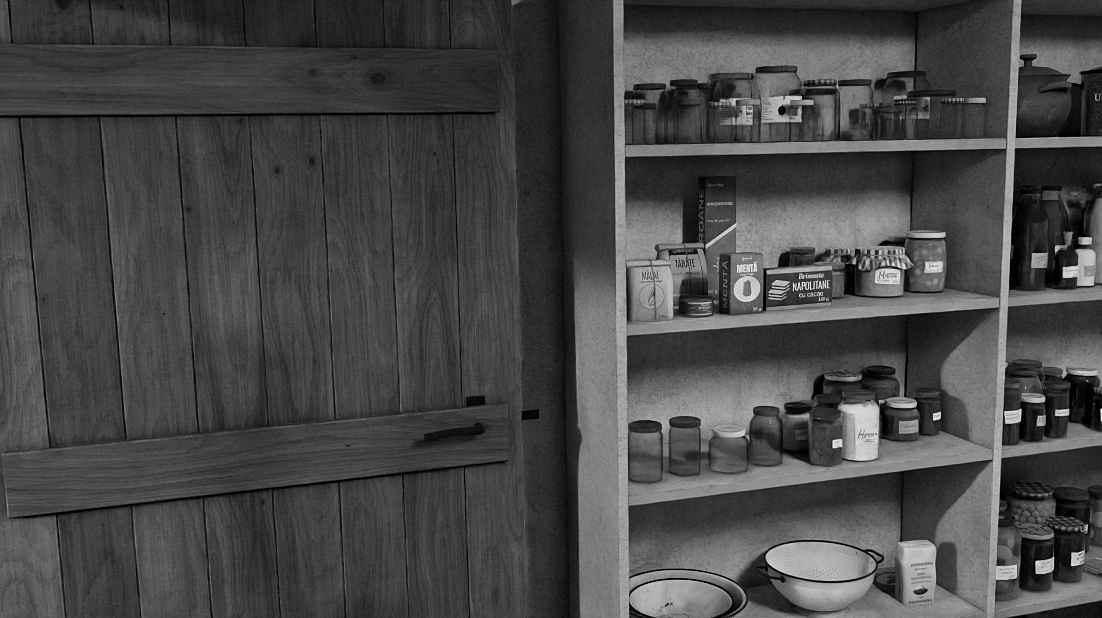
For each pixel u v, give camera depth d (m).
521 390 2.363
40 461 1.933
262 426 2.070
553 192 2.321
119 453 1.975
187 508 2.045
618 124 2.002
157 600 2.050
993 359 2.360
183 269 1.984
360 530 2.162
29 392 1.927
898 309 2.252
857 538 2.694
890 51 2.530
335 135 2.040
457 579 2.245
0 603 1.960
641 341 2.436
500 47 2.121
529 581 2.427
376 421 2.125
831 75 2.493
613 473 2.124
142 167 1.937
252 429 2.050
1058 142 2.320
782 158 2.481
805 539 2.641
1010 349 2.756
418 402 2.165
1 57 1.826
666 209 2.408
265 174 2.008
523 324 2.342
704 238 2.355
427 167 2.106
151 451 1.993
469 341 2.183
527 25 2.252
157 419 2.005
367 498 2.158
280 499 2.101
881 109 2.321
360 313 2.102
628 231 2.385
